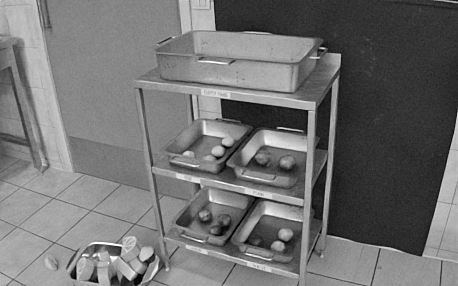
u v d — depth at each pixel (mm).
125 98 2186
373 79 1591
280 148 1694
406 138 1639
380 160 1729
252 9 1671
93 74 2207
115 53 2080
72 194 2446
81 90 2299
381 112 1634
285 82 1262
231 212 1910
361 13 1498
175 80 1431
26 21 2247
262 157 1560
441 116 1533
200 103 1998
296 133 1662
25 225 2191
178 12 1818
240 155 1558
